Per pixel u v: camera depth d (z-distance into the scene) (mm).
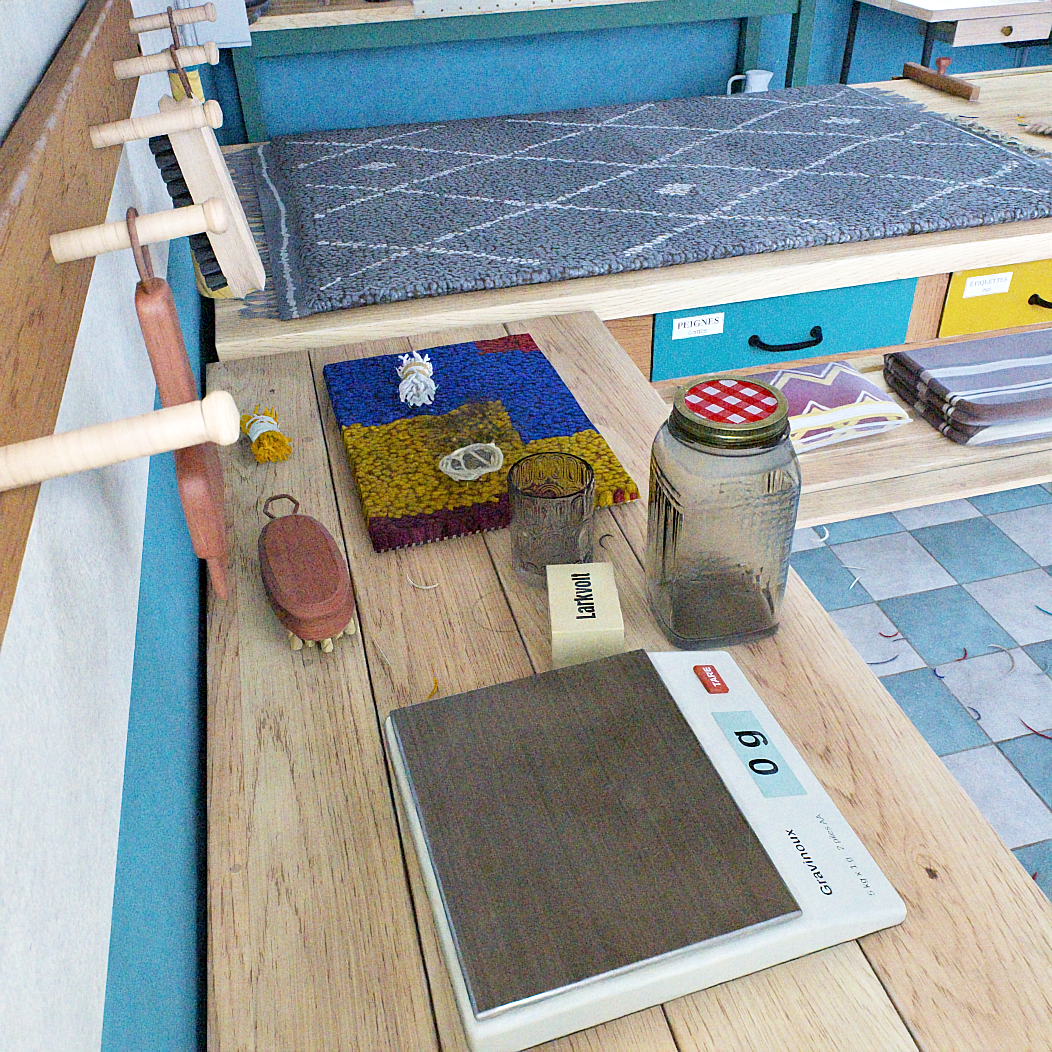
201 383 1316
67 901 422
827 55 4115
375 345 1375
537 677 778
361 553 996
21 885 373
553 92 3920
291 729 810
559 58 3855
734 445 761
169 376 535
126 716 584
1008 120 2117
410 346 1386
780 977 630
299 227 1662
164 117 669
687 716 754
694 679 794
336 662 872
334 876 698
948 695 1883
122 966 486
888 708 809
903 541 2268
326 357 1350
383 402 1200
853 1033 600
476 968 586
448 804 682
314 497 1080
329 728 810
